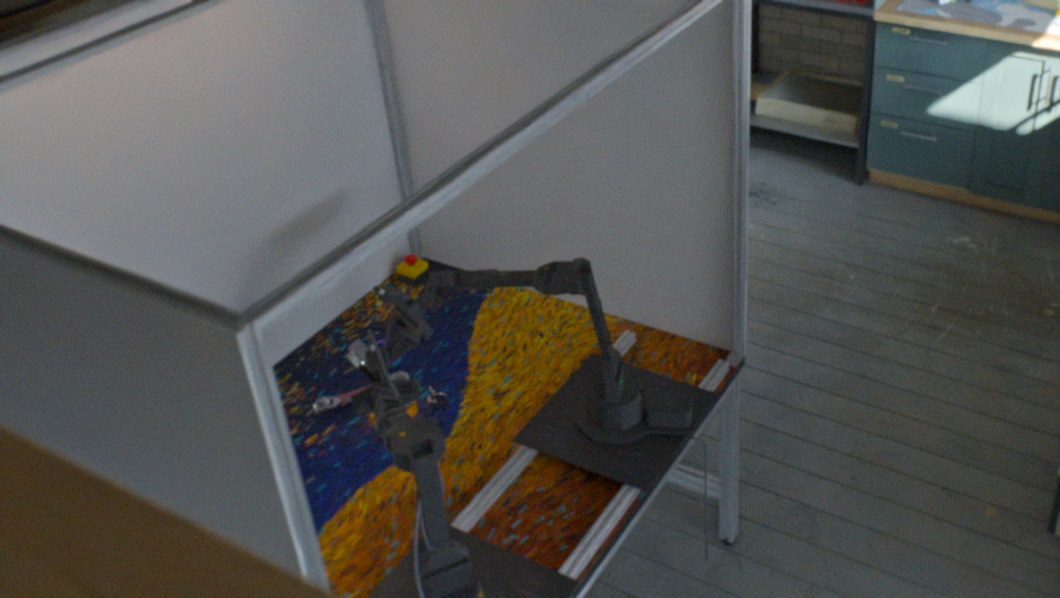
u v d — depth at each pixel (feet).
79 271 4.618
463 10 9.455
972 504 11.167
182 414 4.723
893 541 10.767
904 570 10.453
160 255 8.399
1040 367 13.040
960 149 15.803
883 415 12.369
